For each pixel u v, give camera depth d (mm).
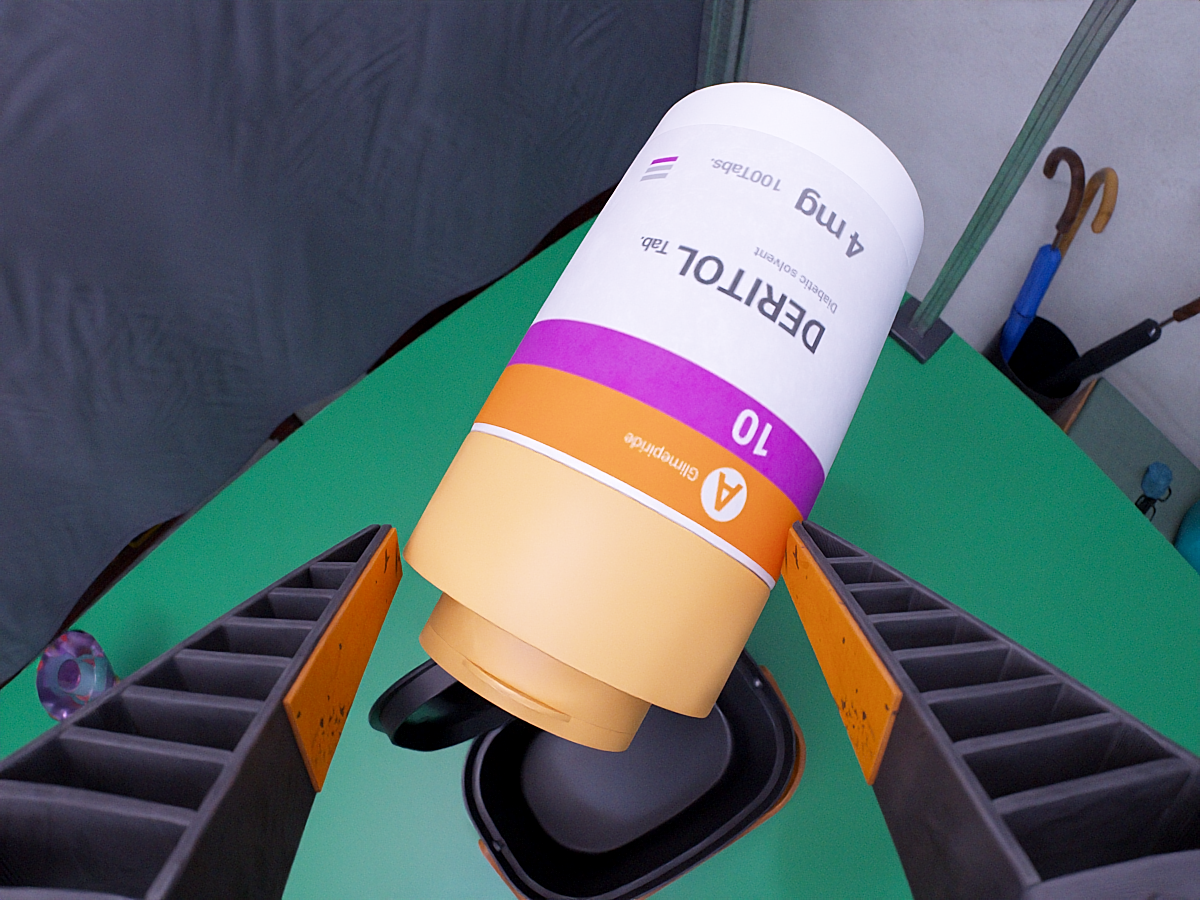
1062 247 1007
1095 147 908
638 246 135
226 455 589
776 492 131
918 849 74
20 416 389
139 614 558
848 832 486
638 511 120
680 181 138
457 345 670
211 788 70
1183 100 754
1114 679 524
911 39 1041
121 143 329
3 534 448
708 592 124
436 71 460
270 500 605
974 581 568
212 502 604
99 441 458
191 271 441
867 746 92
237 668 88
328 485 611
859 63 1170
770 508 130
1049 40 845
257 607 105
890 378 653
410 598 568
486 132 542
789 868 476
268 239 462
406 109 475
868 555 123
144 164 350
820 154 134
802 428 132
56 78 279
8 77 266
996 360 1182
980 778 73
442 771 510
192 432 536
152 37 293
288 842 77
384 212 546
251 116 382
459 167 554
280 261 486
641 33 590
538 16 496
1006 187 464
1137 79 783
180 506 588
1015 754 72
